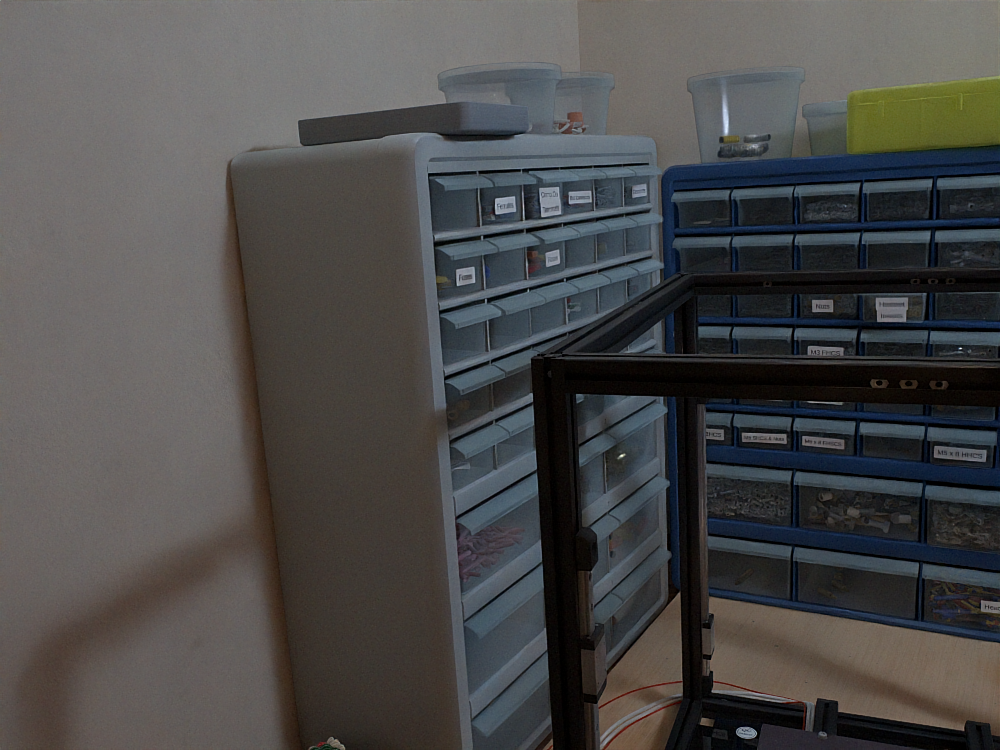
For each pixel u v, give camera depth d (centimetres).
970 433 76.3
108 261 55.1
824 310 80.3
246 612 66.3
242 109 63.3
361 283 57.9
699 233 84.1
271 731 69.2
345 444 61.7
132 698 58.3
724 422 92.3
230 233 63.0
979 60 85.3
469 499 60.8
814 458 83.5
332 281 59.2
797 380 34.6
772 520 87.2
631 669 79.1
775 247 96.3
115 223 55.3
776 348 85.4
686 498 68.4
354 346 59.4
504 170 65.0
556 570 40.3
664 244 85.8
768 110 96.2
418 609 61.1
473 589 62.4
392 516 60.8
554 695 41.3
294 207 59.7
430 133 55.5
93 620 55.6
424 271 55.2
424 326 55.9
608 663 81.1
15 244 50.1
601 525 77.7
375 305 57.7
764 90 96.0
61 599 53.7
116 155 55.1
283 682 70.0
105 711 56.7
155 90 57.2
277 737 69.7
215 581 63.6
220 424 63.2
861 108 75.3
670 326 87.2
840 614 85.4
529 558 68.1
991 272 57.1
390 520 61.0
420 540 59.7
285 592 68.5
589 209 74.4
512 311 61.8
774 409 84.3
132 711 58.4
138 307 57.1
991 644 79.3
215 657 64.0
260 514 66.9
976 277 57.5
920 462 79.5
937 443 84.3
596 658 40.3
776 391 34.6
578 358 37.5
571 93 104.8
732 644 82.1
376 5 74.8
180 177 59.2
